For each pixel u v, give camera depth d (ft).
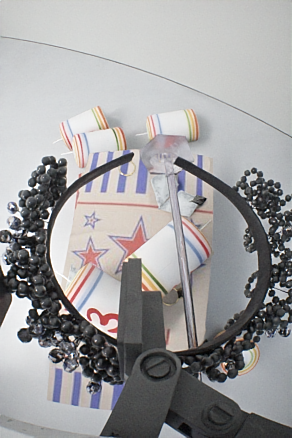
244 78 1.189
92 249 0.910
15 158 1.424
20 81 1.649
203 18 0.988
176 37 1.182
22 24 1.636
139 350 0.204
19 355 1.045
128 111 1.464
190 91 1.485
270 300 1.065
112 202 0.974
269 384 0.910
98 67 1.612
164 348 0.219
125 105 1.480
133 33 1.298
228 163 1.312
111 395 0.700
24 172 1.386
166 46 1.277
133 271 0.288
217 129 1.384
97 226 0.945
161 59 1.393
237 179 1.280
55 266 1.200
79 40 1.567
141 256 0.742
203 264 0.878
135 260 0.307
